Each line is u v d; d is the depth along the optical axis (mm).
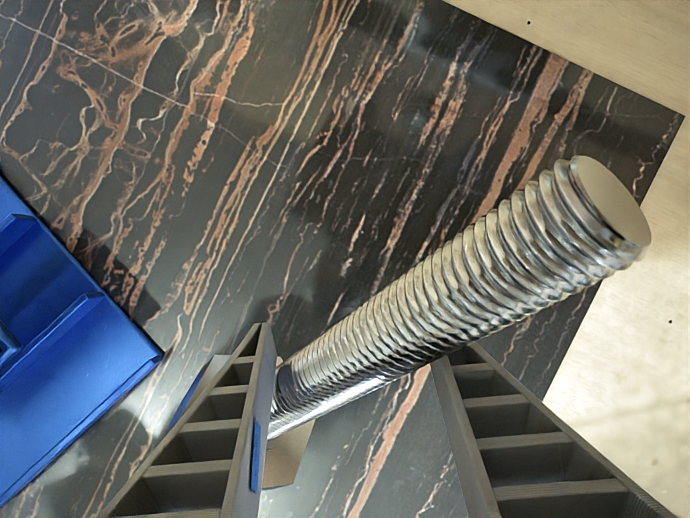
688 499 251
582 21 251
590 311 251
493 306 72
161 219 255
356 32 252
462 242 74
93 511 257
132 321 256
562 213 61
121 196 256
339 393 106
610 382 251
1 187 253
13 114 257
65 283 252
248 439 89
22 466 253
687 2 250
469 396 100
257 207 254
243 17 254
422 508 253
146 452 256
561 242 62
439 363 101
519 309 71
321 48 253
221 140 254
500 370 95
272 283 254
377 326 89
